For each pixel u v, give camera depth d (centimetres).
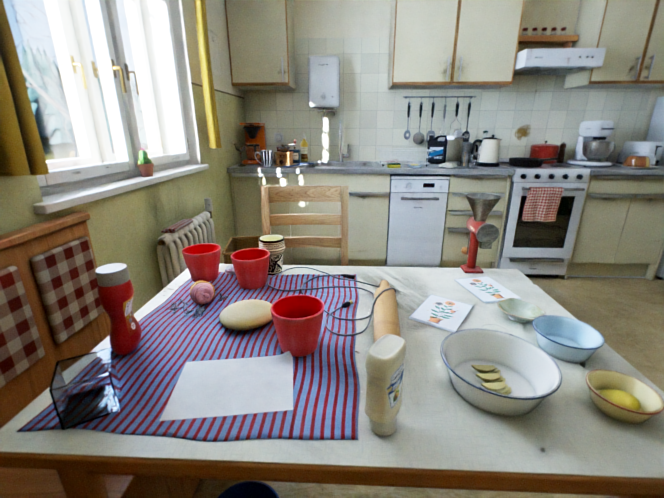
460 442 51.3
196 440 51.6
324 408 57.3
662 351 197.2
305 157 315.0
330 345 74.0
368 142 317.2
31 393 100.6
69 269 110.9
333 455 49.2
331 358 69.8
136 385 62.5
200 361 68.8
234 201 281.9
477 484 47.3
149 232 166.1
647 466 47.6
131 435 52.4
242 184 276.9
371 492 120.7
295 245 167.2
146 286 164.3
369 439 51.8
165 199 180.2
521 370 64.8
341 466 47.9
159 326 81.1
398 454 49.4
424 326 81.3
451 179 268.6
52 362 107.6
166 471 49.1
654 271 285.5
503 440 51.6
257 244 214.5
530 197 260.2
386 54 293.5
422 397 59.8
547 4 277.8
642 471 46.9
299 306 75.7
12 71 88.5
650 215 270.9
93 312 121.6
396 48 263.2
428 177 267.9
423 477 47.4
